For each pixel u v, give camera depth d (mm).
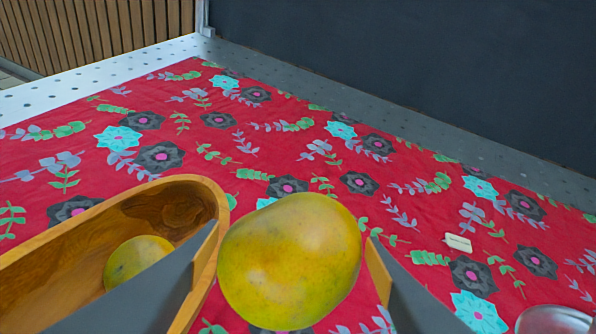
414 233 591
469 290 518
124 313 96
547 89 828
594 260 630
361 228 575
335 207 176
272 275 150
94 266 397
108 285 356
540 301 529
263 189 602
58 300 359
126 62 873
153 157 611
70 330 87
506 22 797
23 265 325
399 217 616
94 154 588
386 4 884
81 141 607
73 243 372
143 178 566
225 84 884
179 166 606
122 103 724
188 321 306
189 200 463
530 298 530
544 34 786
